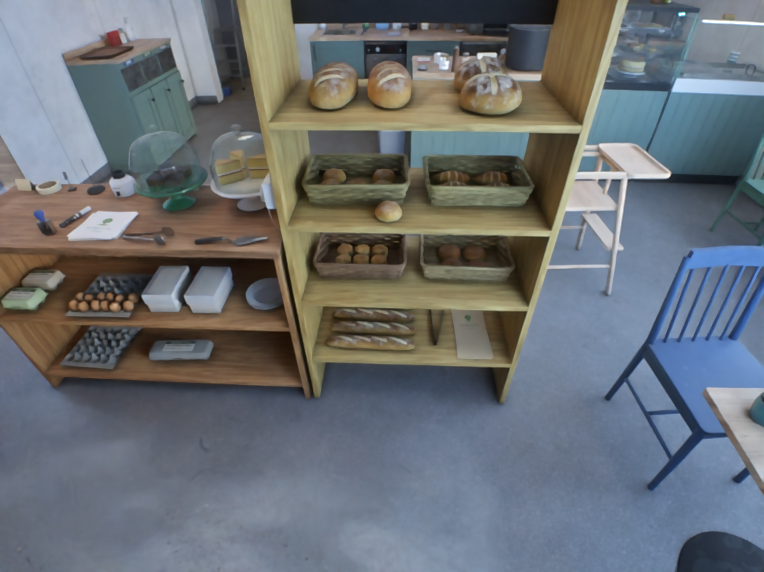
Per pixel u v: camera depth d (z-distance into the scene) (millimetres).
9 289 1783
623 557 1466
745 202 3461
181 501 1636
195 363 2025
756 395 1124
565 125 1112
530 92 1351
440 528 1557
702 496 1622
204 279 1760
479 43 4486
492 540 1521
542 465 1740
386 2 1313
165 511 1605
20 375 2117
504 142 3556
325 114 1190
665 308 1552
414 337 1903
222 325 1692
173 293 1705
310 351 1782
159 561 1470
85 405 1979
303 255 1610
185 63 5289
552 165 1332
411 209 1442
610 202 2293
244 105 5573
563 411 1938
